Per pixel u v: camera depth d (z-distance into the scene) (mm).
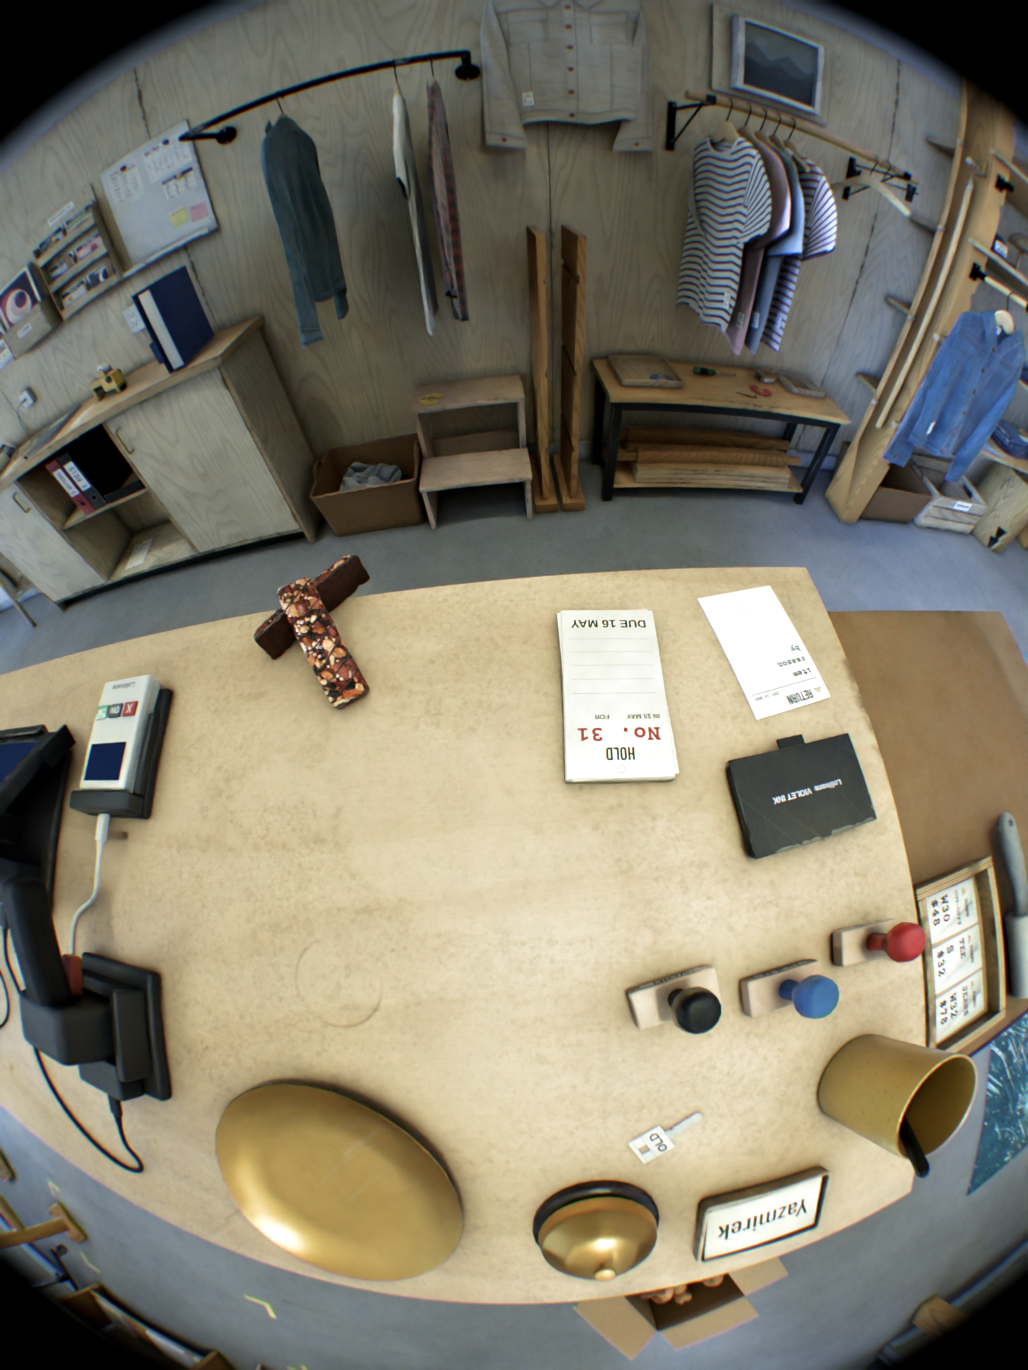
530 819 304
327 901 282
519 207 891
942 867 326
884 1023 214
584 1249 133
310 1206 169
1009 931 265
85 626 1675
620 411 1368
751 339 968
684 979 236
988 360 666
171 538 1731
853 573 1568
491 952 266
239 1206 151
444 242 684
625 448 1725
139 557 1703
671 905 273
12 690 384
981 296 755
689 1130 201
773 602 373
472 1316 478
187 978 252
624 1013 244
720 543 1639
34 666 397
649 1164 191
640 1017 228
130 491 1285
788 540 1647
